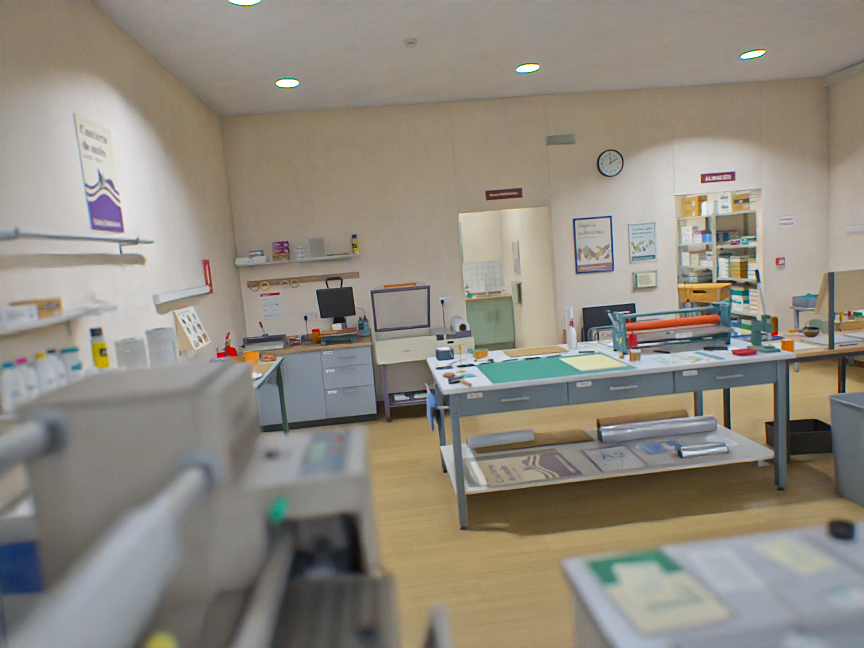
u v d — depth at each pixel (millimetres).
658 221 6846
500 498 4077
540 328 8018
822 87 6837
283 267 6534
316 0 3679
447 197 6604
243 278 6510
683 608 1290
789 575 1390
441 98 6338
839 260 6915
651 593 1352
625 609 1305
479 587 3037
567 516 3730
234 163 6366
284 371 5996
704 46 5295
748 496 3793
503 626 2712
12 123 2537
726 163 6839
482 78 5711
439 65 5192
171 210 4466
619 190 6765
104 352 2888
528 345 8766
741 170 6864
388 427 5963
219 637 1193
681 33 4889
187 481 1184
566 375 3594
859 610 1247
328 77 5266
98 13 3505
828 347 4149
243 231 6454
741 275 8087
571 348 4430
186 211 4829
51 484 1285
